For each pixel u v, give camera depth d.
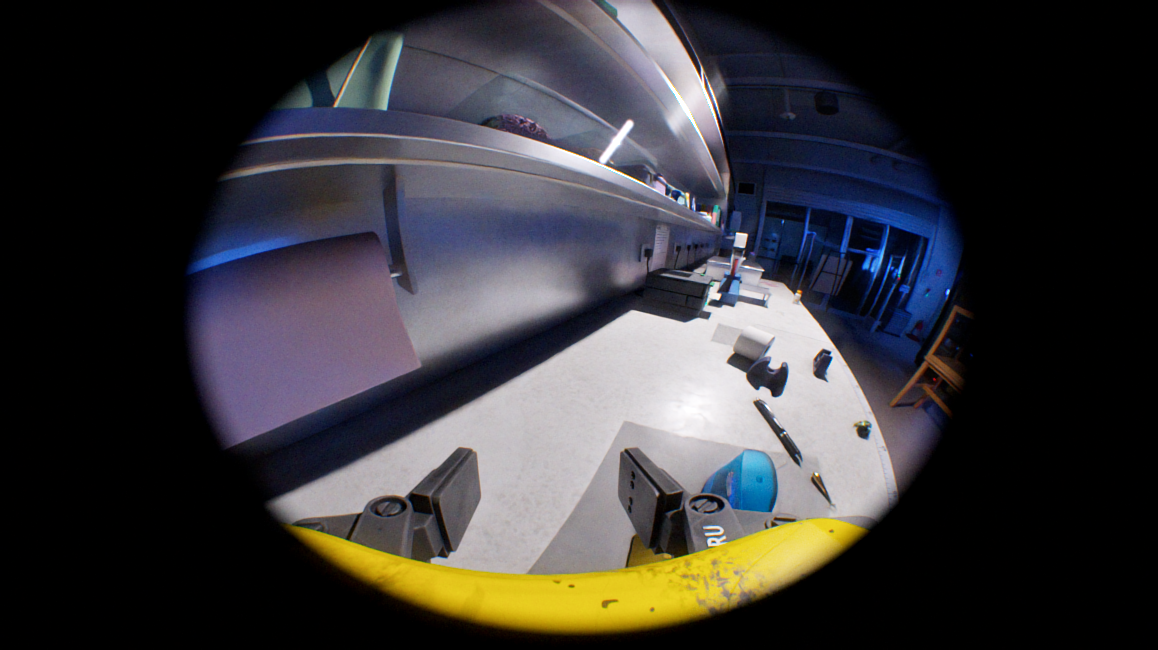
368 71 0.053
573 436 0.257
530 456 0.223
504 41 0.127
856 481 0.111
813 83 0.461
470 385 0.341
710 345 0.482
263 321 0.073
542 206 0.408
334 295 0.112
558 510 0.158
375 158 0.081
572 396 0.331
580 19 0.092
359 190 0.139
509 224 0.367
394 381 0.282
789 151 2.312
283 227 0.122
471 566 0.086
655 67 0.186
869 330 2.137
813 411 0.251
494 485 0.180
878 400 0.926
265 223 0.104
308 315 0.099
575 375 0.383
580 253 0.554
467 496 0.055
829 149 1.851
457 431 0.248
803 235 2.862
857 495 0.092
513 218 0.368
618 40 0.131
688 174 0.834
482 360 0.413
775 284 1.197
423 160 0.103
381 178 0.122
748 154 2.768
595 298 0.683
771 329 0.561
